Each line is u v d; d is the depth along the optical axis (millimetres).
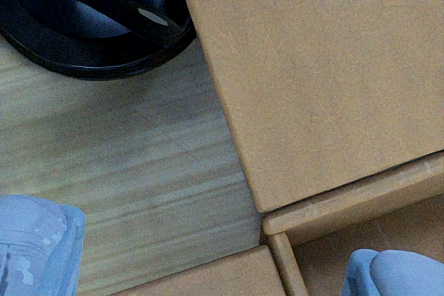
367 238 307
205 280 200
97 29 311
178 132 317
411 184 208
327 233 294
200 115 317
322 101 199
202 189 315
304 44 194
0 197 118
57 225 113
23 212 113
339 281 306
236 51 193
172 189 315
